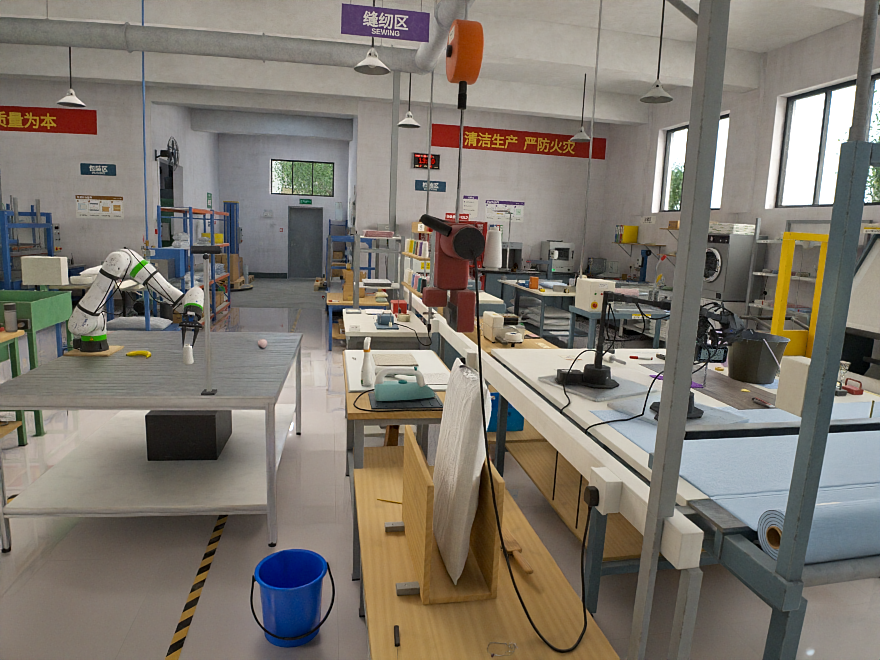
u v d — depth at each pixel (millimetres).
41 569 2425
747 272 6990
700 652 2120
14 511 2498
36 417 3908
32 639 2005
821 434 1161
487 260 1471
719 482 1679
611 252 11116
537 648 1281
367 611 1387
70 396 2450
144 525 2852
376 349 3736
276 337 3939
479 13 6306
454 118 10599
